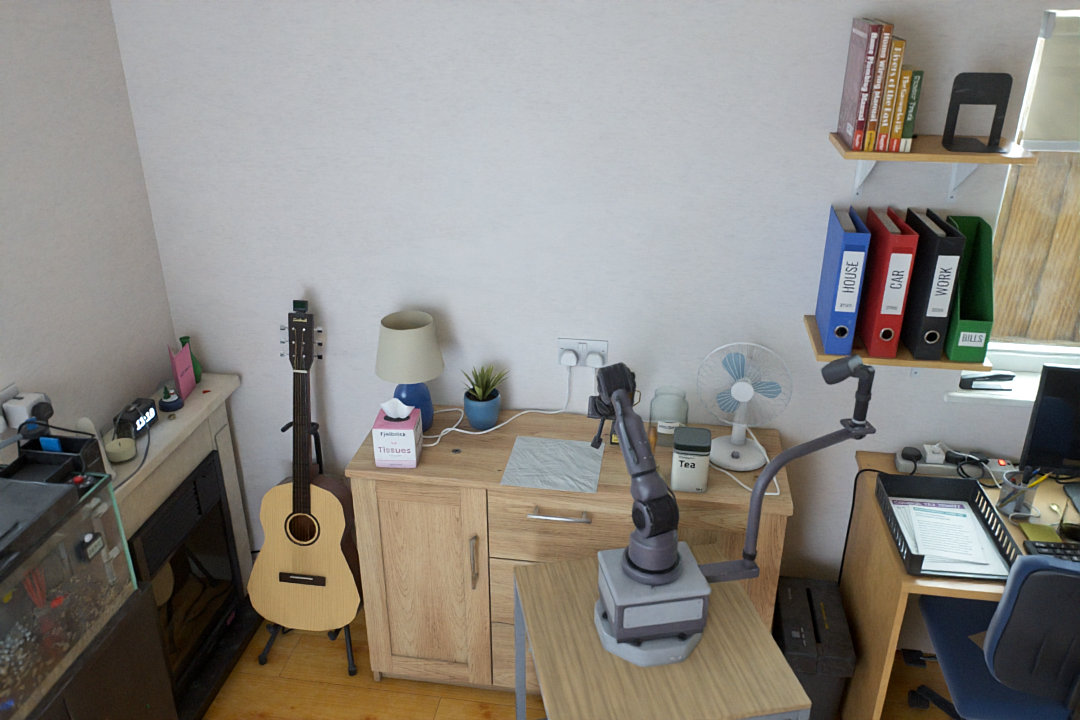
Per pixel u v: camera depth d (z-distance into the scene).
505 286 2.502
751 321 2.428
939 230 2.080
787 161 2.231
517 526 2.346
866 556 2.389
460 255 2.483
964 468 2.398
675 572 1.842
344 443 2.823
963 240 1.993
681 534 2.283
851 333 2.126
